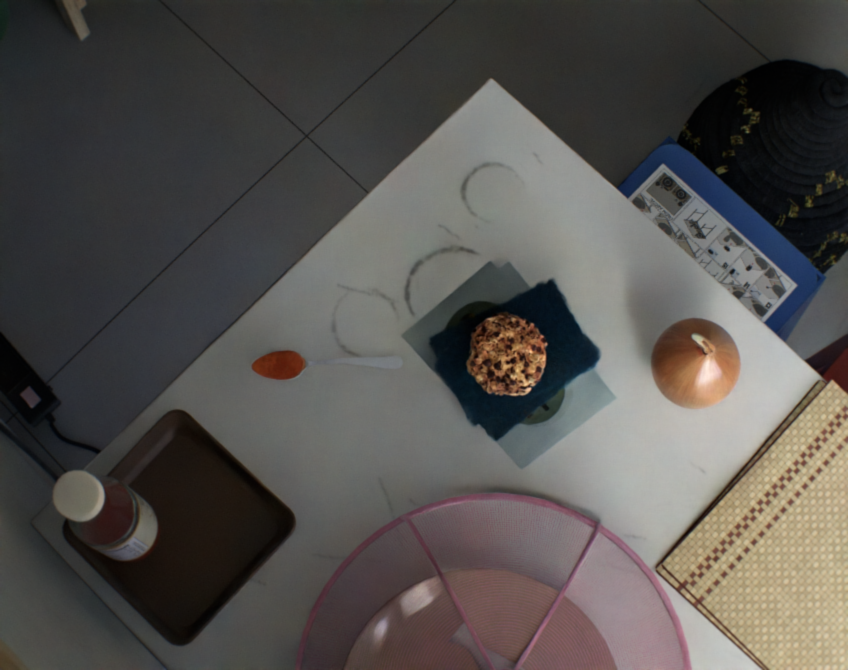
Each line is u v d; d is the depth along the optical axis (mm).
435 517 1239
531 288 1284
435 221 1311
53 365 2017
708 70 2159
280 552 1228
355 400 1265
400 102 2134
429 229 1309
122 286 2050
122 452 1248
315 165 2105
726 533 1234
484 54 2158
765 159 1736
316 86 2139
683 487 1250
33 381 1975
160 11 2169
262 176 2099
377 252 1302
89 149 2106
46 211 2079
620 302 1294
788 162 1720
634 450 1258
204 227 2076
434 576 1200
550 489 1247
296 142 2114
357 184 2098
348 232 1306
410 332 1281
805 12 2191
